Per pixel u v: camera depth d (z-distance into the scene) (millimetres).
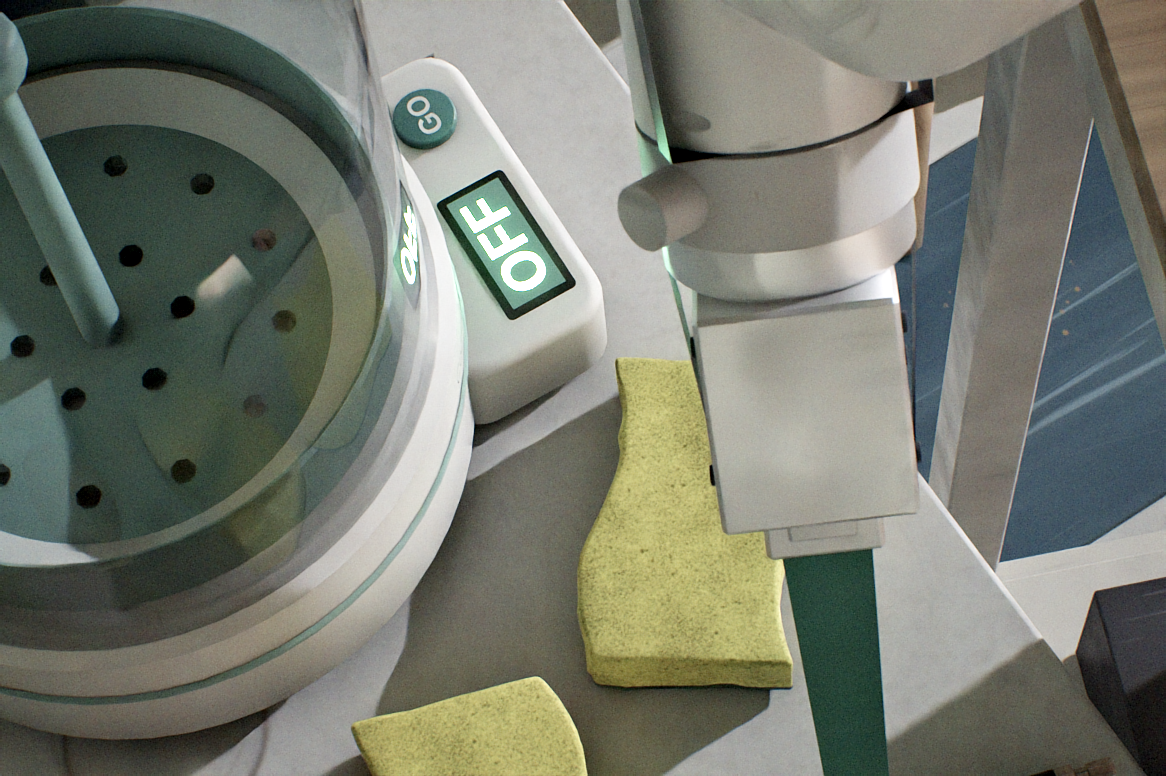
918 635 884
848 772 820
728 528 751
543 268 897
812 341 722
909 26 609
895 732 870
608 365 932
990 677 876
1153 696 1527
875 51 622
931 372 1896
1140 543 1687
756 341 723
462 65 986
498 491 914
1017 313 1294
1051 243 1235
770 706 877
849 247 719
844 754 816
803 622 788
